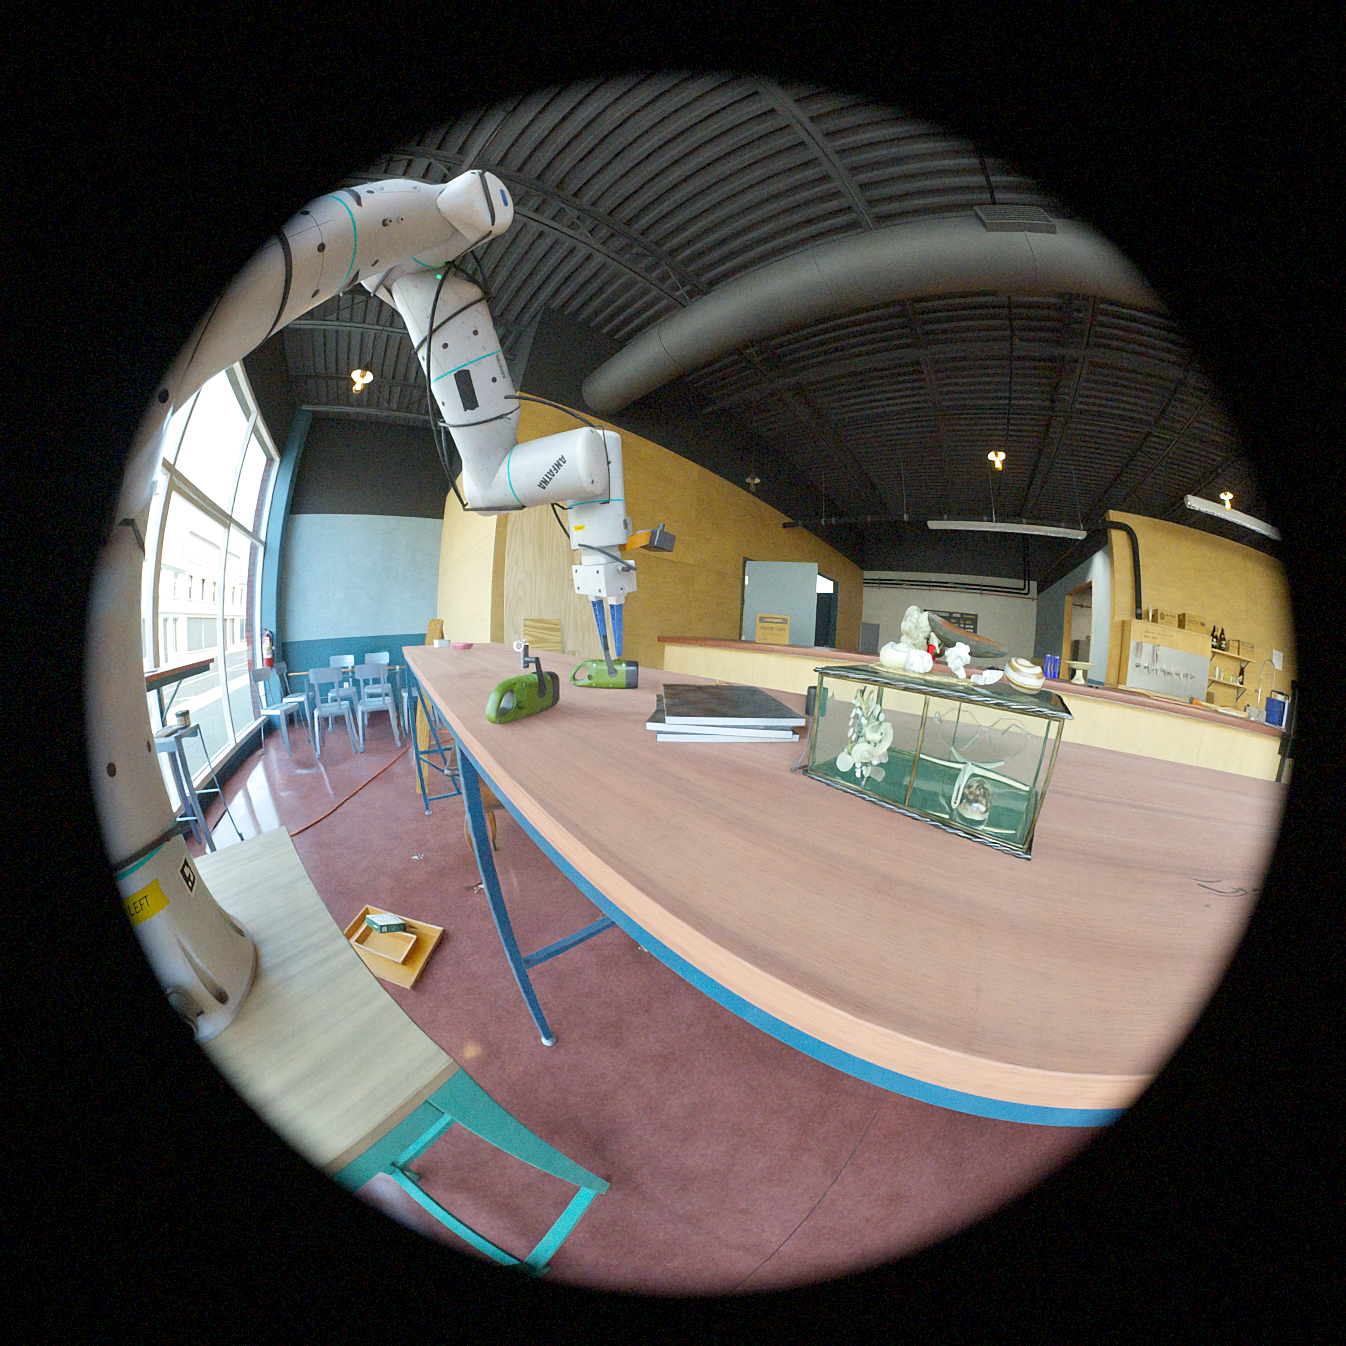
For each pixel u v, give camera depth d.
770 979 0.106
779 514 5.107
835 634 7.559
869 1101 0.449
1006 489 4.084
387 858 1.300
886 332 1.962
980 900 0.127
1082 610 4.941
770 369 2.961
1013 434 2.655
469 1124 0.084
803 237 1.132
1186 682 1.230
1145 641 1.660
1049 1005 0.052
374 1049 0.079
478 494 0.410
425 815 1.787
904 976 0.095
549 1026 0.727
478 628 2.570
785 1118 0.452
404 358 1.960
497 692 0.394
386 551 3.553
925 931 0.117
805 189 0.696
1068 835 0.156
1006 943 0.093
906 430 3.566
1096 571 2.491
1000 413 1.946
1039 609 5.550
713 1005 0.883
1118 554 1.900
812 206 0.834
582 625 2.815
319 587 2.897
